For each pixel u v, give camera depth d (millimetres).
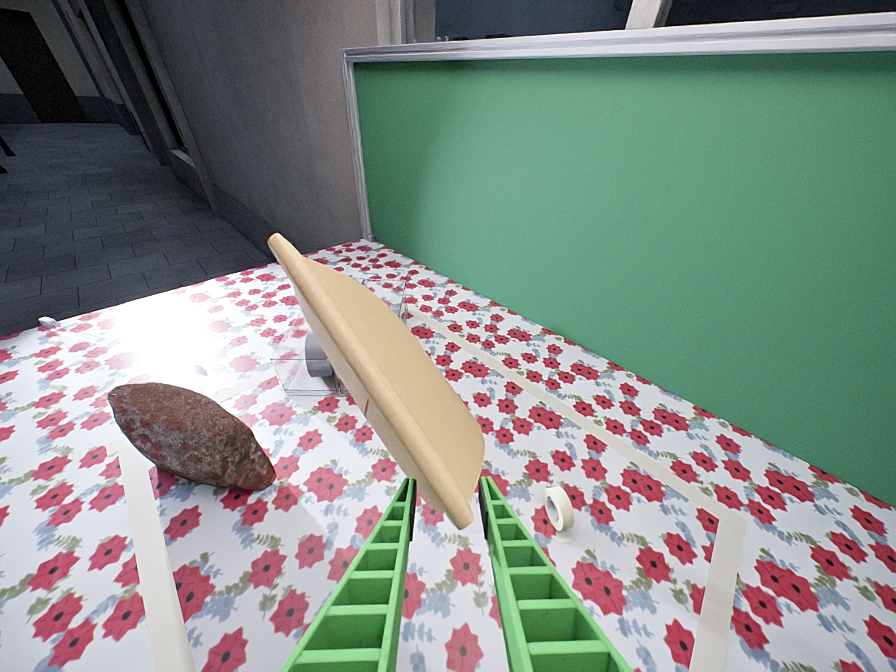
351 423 589
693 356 635
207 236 3384
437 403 145
